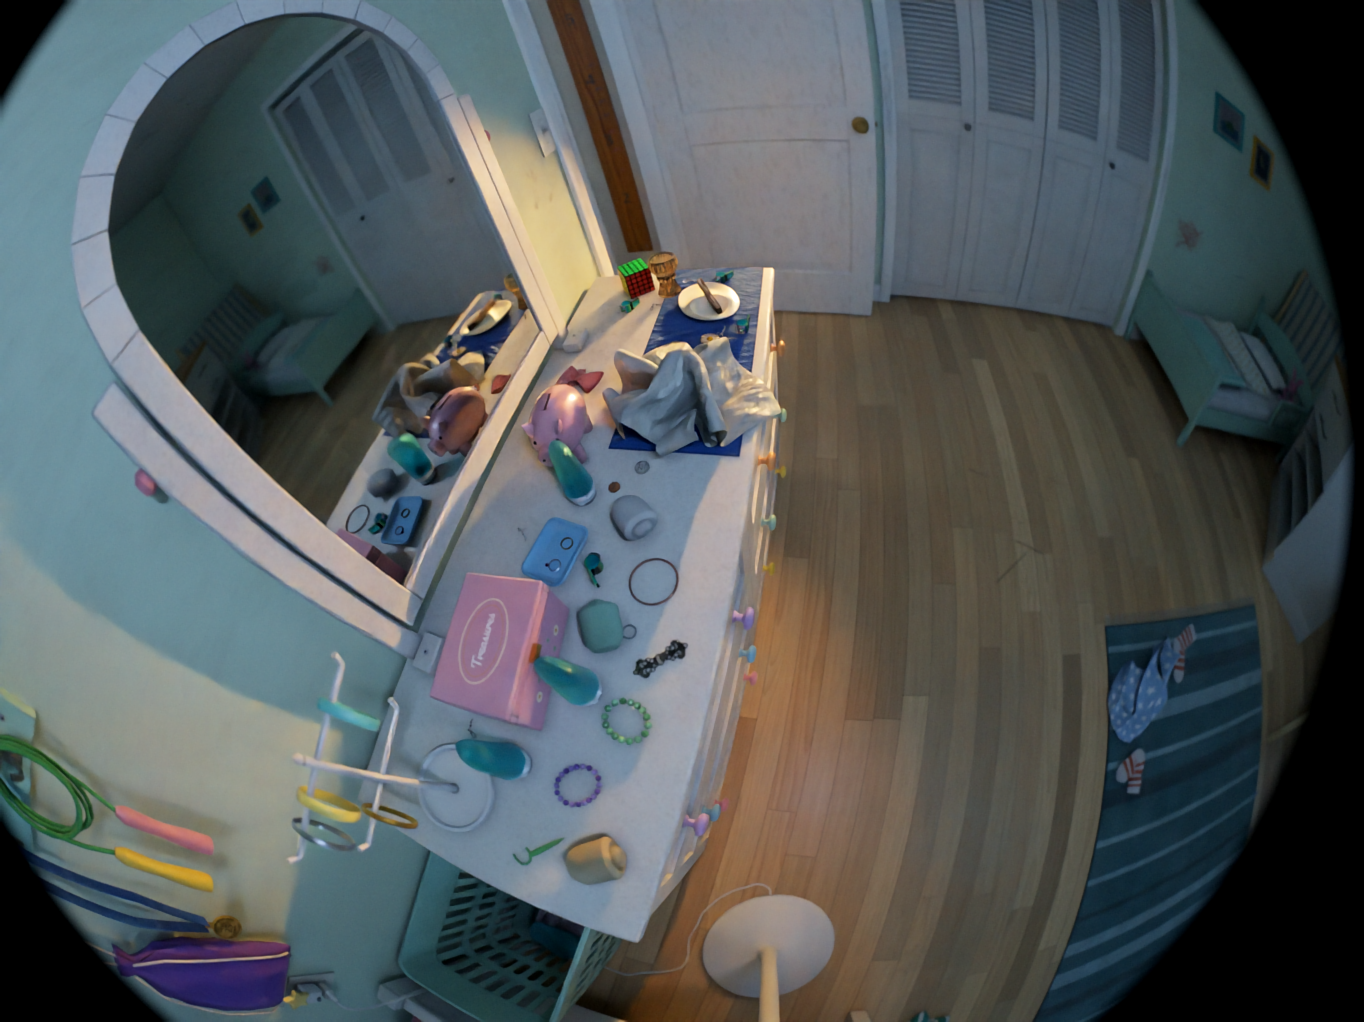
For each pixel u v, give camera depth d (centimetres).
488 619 51.7
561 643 57.3
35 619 12.0
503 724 52.6
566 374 88.7
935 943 52.1
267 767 36.8
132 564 25.1
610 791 44.7
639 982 67.5
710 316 88.4
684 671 52.1
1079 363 145.1
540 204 91.2
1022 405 144.1
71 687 14.4
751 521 77.9
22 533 12.0
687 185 175.1
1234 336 74.9
